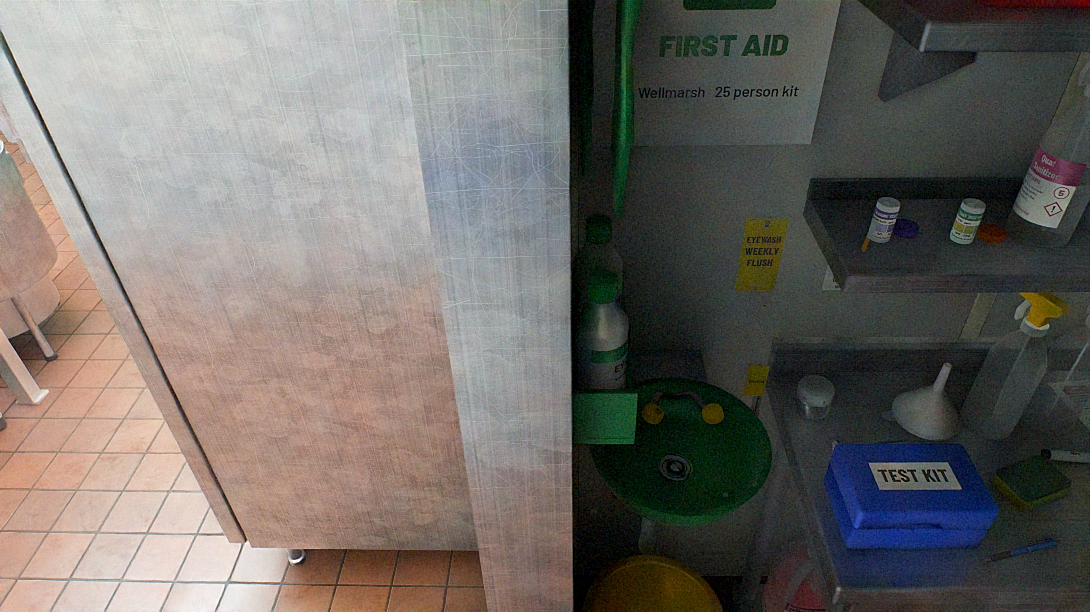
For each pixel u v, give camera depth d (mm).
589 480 1599
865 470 1046
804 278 1243
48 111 1146
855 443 1204
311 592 1975
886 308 1279
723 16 855
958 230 1015
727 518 1675
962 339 1315
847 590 996
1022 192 1008
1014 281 969
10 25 1061
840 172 1115
